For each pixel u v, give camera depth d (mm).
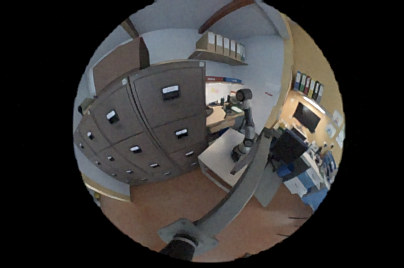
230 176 437
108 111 121
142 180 559
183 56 575
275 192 499
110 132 164
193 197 661
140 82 190
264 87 652
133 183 491
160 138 424
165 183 765
